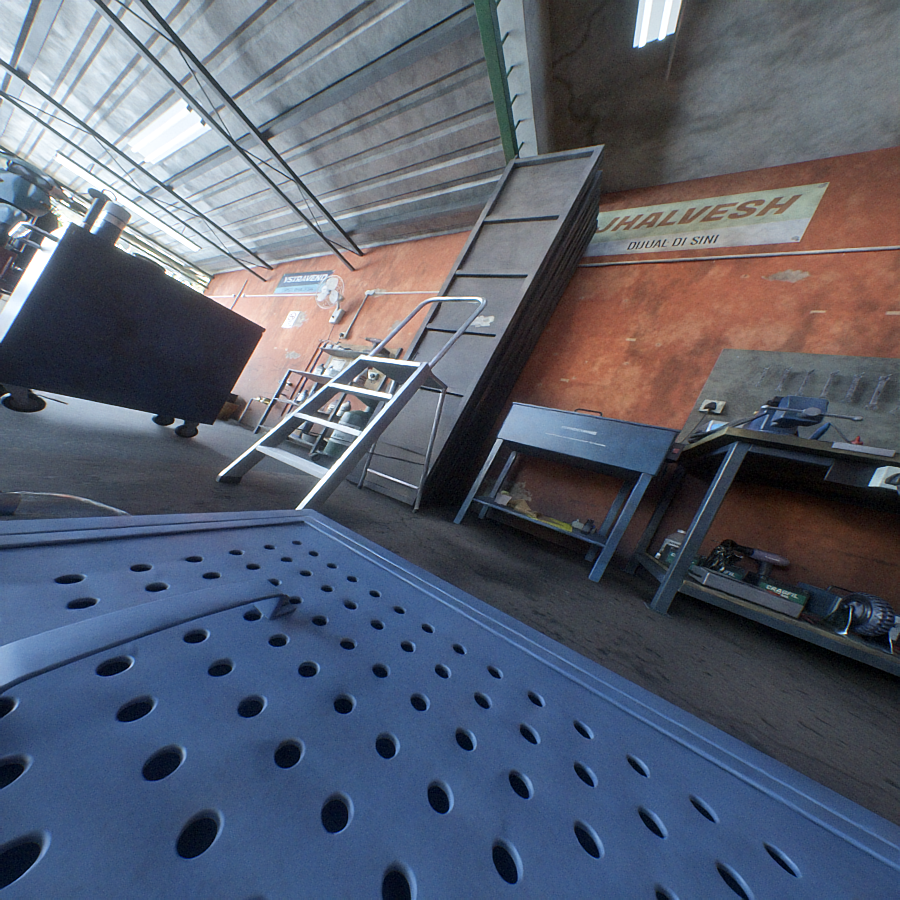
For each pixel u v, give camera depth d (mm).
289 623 217
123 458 894
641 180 2030
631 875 128
